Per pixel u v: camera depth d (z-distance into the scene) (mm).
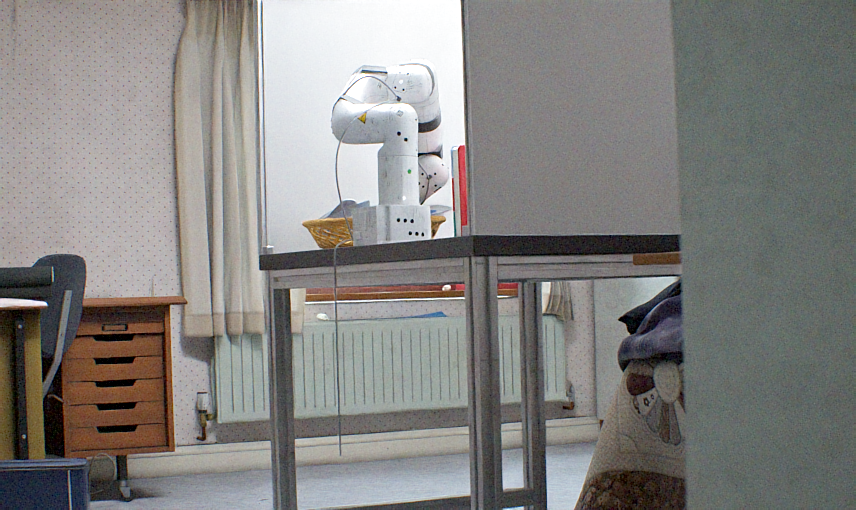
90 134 6006
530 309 3738
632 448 3804
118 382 5757
